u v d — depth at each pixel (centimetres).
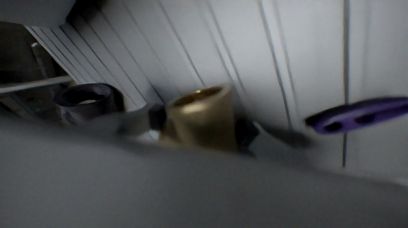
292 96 6.4
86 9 9.0
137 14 7.5
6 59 149.3
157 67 9.5
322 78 5.4
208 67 7.6
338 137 6.6
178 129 6.1
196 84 8.8
